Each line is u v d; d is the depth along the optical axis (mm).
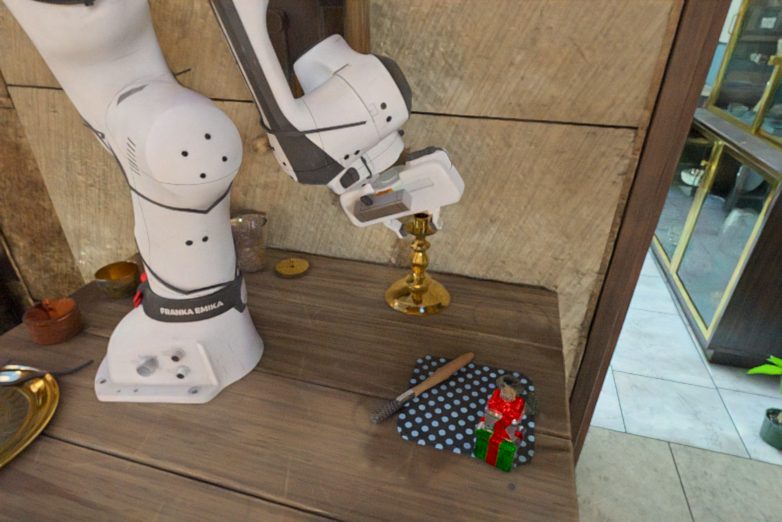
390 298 791
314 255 971
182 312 556
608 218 768
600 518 1325
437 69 731
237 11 414
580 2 635
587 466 1476
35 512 459
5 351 671
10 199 1148
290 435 546
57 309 685
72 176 1050
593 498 1379
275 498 477
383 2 707
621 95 677
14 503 467
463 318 756
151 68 486
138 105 420
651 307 2273
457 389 613
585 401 969
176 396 585
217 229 536
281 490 484
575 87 688
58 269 1233
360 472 503
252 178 920
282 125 481
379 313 766
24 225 1183
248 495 481
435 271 909
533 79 699
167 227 495
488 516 462
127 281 790
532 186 776
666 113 674
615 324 941
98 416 567
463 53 708
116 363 586
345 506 469
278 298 803
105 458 515
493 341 705
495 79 713
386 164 636
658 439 1578
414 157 647
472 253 867
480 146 768
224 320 592
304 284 843
